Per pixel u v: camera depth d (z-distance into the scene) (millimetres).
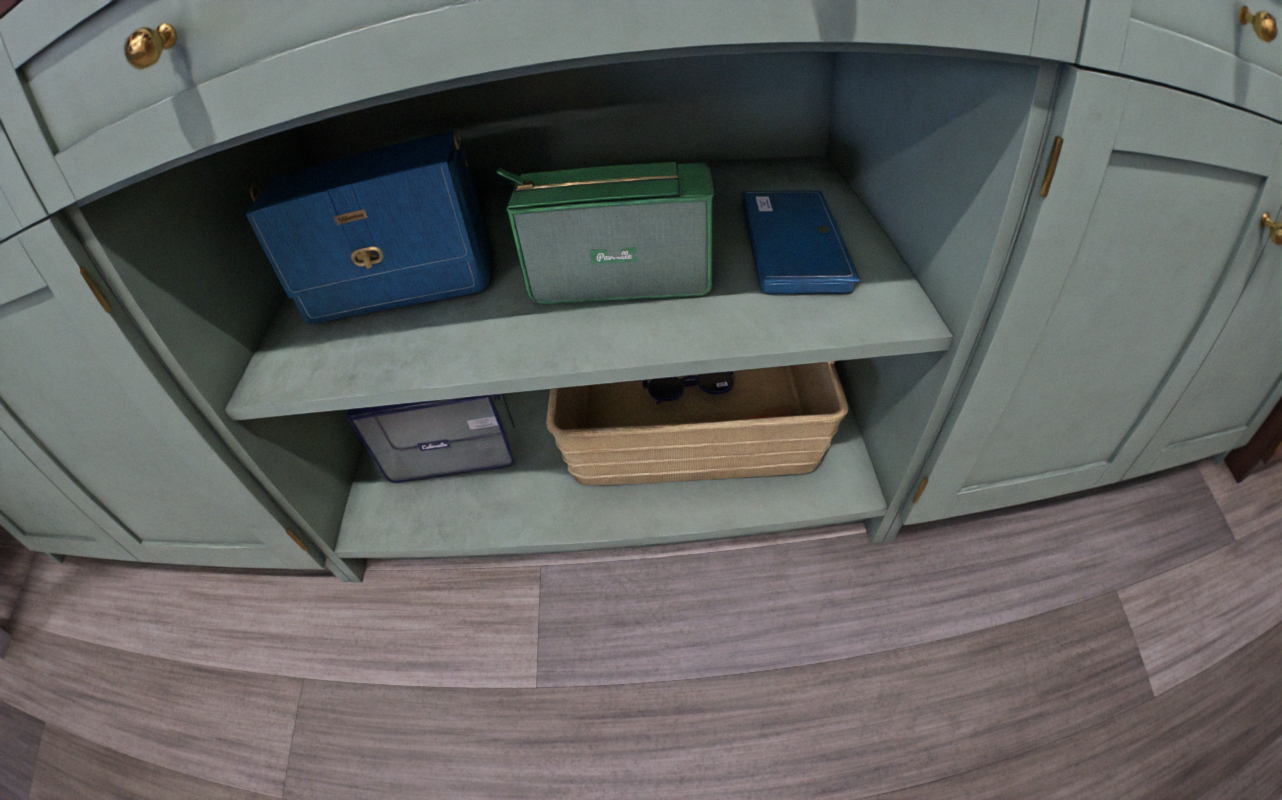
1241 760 374
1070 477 642
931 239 521
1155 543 655
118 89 287
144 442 563
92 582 853
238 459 602
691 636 719
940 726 577
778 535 803
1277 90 234
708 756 608
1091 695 542
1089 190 346
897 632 674
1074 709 538
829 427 665
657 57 321
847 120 682
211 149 343
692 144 777
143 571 866
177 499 649
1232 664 477
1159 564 630
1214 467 706
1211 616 542
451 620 772
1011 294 424
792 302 561
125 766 608
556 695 685
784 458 720
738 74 701
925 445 603
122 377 475
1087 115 303
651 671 693
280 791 604
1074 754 498
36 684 692
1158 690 508
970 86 395
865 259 598
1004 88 350
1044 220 370
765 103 729
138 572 865
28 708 655
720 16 285
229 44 283
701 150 783
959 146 436
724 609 739
